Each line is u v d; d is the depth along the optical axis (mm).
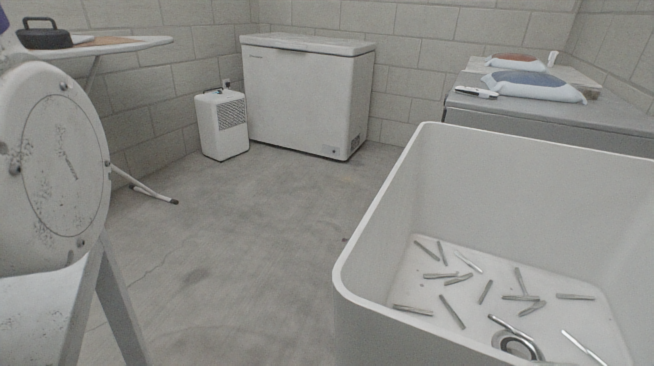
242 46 2342
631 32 1198
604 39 1441
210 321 1199
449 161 754
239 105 2314
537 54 2147
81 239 252
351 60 2069
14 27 1368
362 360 315
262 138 2622
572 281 736
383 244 511
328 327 1204
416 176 771
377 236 454
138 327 634
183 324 1181
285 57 2240
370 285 470
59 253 227
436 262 767
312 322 1219
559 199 690
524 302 675
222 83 2588
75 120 260
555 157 665
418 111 2618
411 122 2678
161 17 1979
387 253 565
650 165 607
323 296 1330
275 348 1120
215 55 2456
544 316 646
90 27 1634
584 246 704
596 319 647
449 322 621
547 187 691
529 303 673
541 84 1034
